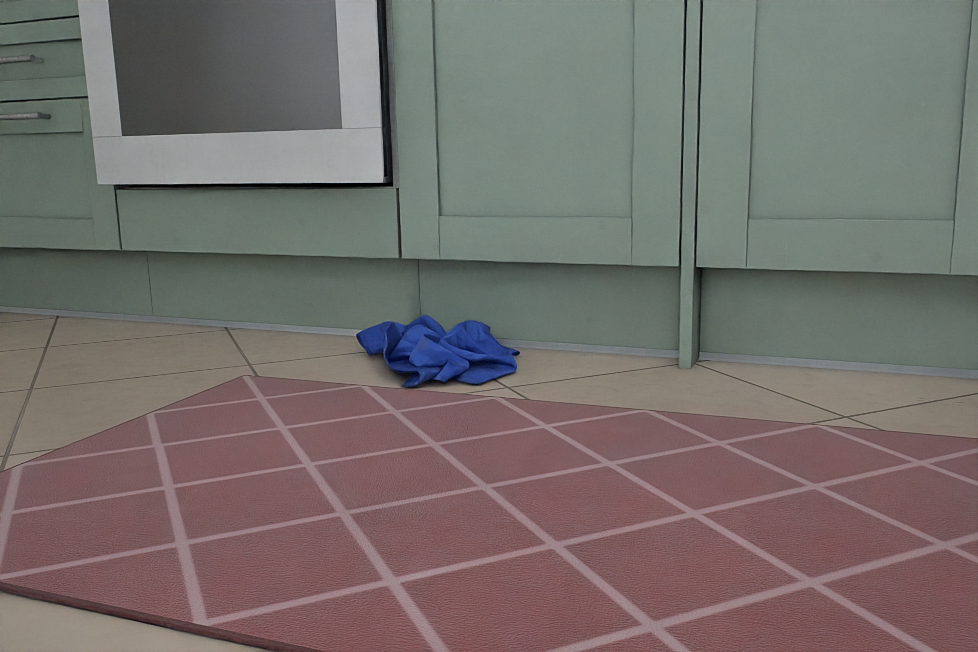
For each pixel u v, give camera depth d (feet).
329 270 5.117
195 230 5.165
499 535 2.395
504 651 1.840
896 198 3.745
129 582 2.174
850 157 3.782
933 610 1.965
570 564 2.219
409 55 4.437
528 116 4.290
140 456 3.090
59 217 5.589
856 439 3.107
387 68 4.589
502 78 4.303
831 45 3.726
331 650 1.858
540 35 4.191
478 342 4.355
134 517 2.567
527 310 4.693
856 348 4.100
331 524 2.489
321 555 2.298
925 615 1.945
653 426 3.300
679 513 2.513
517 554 2.280
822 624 1.917
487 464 2.938
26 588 2.158
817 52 3.752
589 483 2.752
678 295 4.369
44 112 5.433
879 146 3.731
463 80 4.382
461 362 4.174
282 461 3.009
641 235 4.166
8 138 5.624
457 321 4.865
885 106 3.694
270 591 2.114
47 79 5.372
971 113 3.558
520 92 4.282
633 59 4.048
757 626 1.915
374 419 3.461
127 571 2.232
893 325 4.020
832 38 3.720
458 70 4.381
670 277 4.367
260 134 4.703
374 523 2.489
